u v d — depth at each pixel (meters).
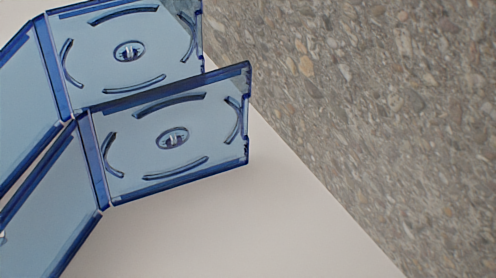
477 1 0.405
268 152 0.681
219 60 0.710
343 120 0.581
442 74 0.459
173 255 0.642
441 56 0.451
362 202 0.624
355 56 0.524
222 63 0.708
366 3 0.483
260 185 0.668
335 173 0.636
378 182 0.586
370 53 0.508
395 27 0.472
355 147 0.587
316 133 0.627
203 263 0.638
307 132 0.639
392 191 0.576
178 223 0.654
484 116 0.447
